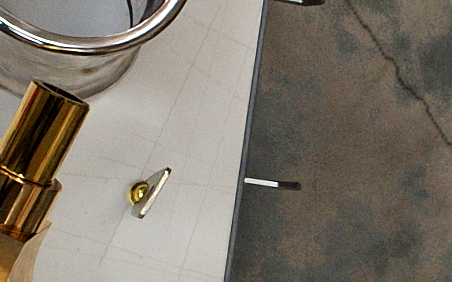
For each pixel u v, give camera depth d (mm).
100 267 262
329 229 1237
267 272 1182
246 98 292
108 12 271
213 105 286
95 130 265
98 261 262
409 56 1336
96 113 266
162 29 193
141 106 273
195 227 279
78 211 260
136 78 273
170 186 276
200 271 278
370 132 1287
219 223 283
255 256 1176
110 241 264
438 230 1333
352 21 1290
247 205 1177
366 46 1298
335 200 1247
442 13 1377
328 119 1253
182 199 277
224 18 291
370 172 1281
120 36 187
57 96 169
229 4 292
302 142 1228
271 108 1209
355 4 1295
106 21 270
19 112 171
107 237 264
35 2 260
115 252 265
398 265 1290
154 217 272
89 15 268
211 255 280
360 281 1255
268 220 1191
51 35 180
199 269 278
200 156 282
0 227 168
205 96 284
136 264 268
